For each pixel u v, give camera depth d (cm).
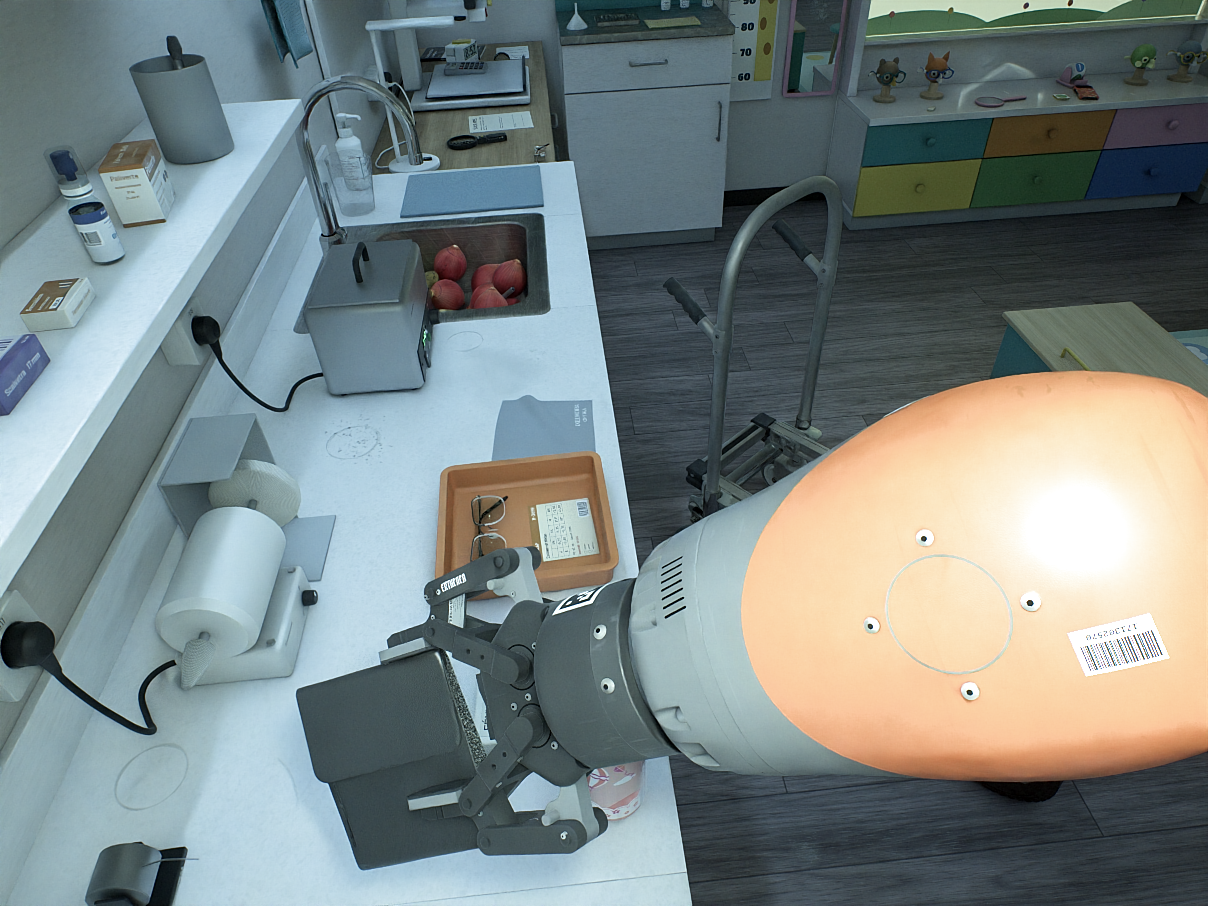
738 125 364.5
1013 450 21.3
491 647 36.6
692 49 302.6
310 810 74.0
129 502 95.5
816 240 357.4
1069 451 20.5
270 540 85.0
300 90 178.0
